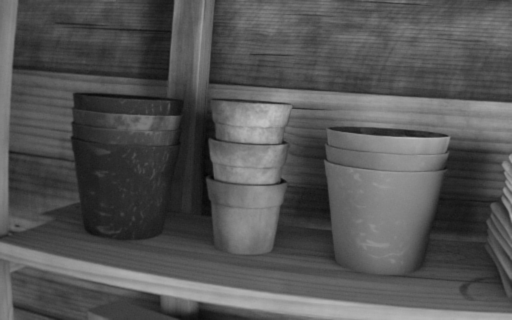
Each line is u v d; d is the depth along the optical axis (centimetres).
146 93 87.3
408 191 58.1
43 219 70.3
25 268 90.0
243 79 85.9
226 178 62.9
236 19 85.8
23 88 90.7
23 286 90.2
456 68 81.4
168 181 67.3
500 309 49.5
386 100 82.1
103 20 89.0
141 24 88.1
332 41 83.8
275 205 63.8
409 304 50.5
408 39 82.3
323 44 84.0
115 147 62.0
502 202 70.7
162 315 75.8
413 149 58.0
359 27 83.2
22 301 90.4
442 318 49.3
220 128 63.7
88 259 55.2
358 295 52.4
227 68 86.2
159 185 65.7
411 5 82.1
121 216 63.3
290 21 84.6
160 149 64.7
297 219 83.5
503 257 56.8
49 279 89.2
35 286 89.8
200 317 85.3
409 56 82.3
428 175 58.6
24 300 90.3
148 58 88.1
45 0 90.6
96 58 89.4
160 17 87.6
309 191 83.1
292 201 83.5
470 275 59.7
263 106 62.2
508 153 79.8
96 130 62.1
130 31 88.4
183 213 80.6
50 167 89.4
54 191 89.4
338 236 61.3
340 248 61.2
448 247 71.4
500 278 58.8
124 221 63.4
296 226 83.5
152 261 57.4
